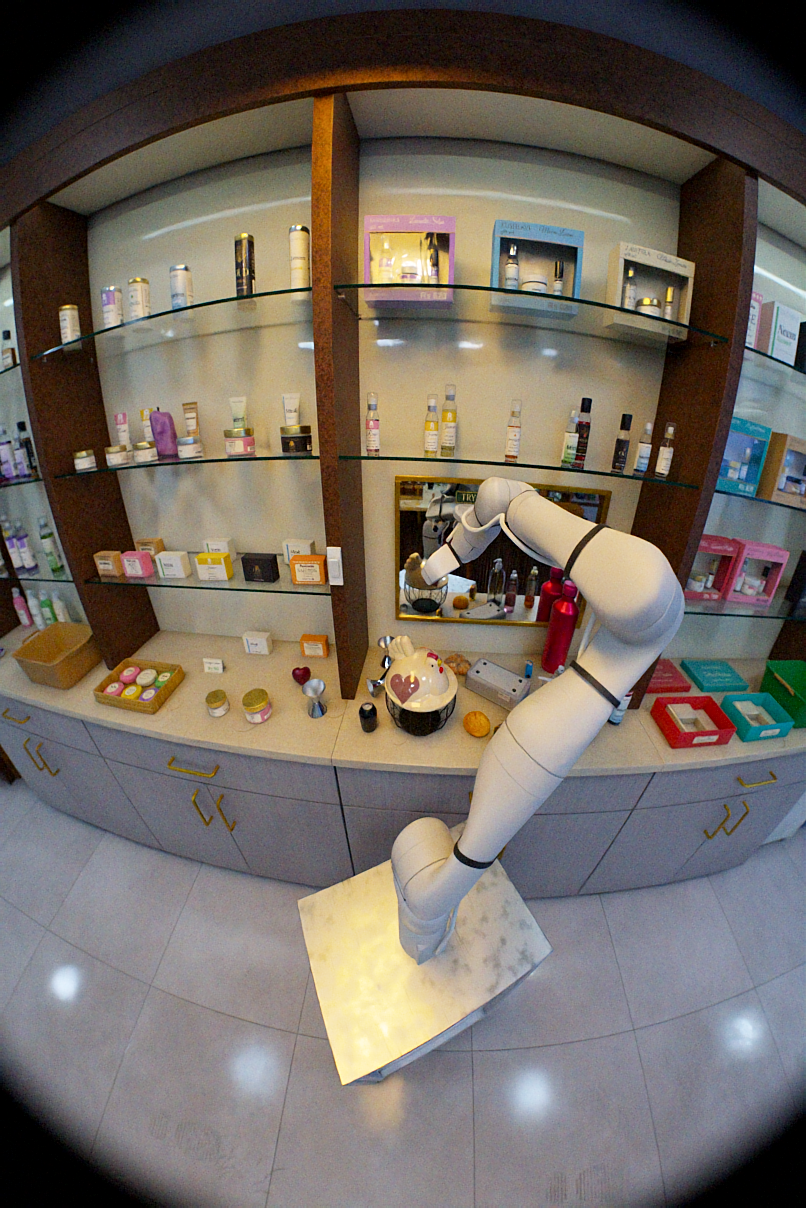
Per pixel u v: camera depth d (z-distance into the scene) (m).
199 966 0.916
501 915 0.584
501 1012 0.878
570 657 1.158
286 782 0.869
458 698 0.980
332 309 0.567
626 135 0.462
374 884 0.634
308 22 0.300
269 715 0.884
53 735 0.913
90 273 0.681
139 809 1.044
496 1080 0.707
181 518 1.014
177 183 0.609
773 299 0.633
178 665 0.974
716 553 0.809
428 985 0.483
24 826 1.142
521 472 0.916
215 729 0.834
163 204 0.622
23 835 1.104
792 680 0.956
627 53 0.293
